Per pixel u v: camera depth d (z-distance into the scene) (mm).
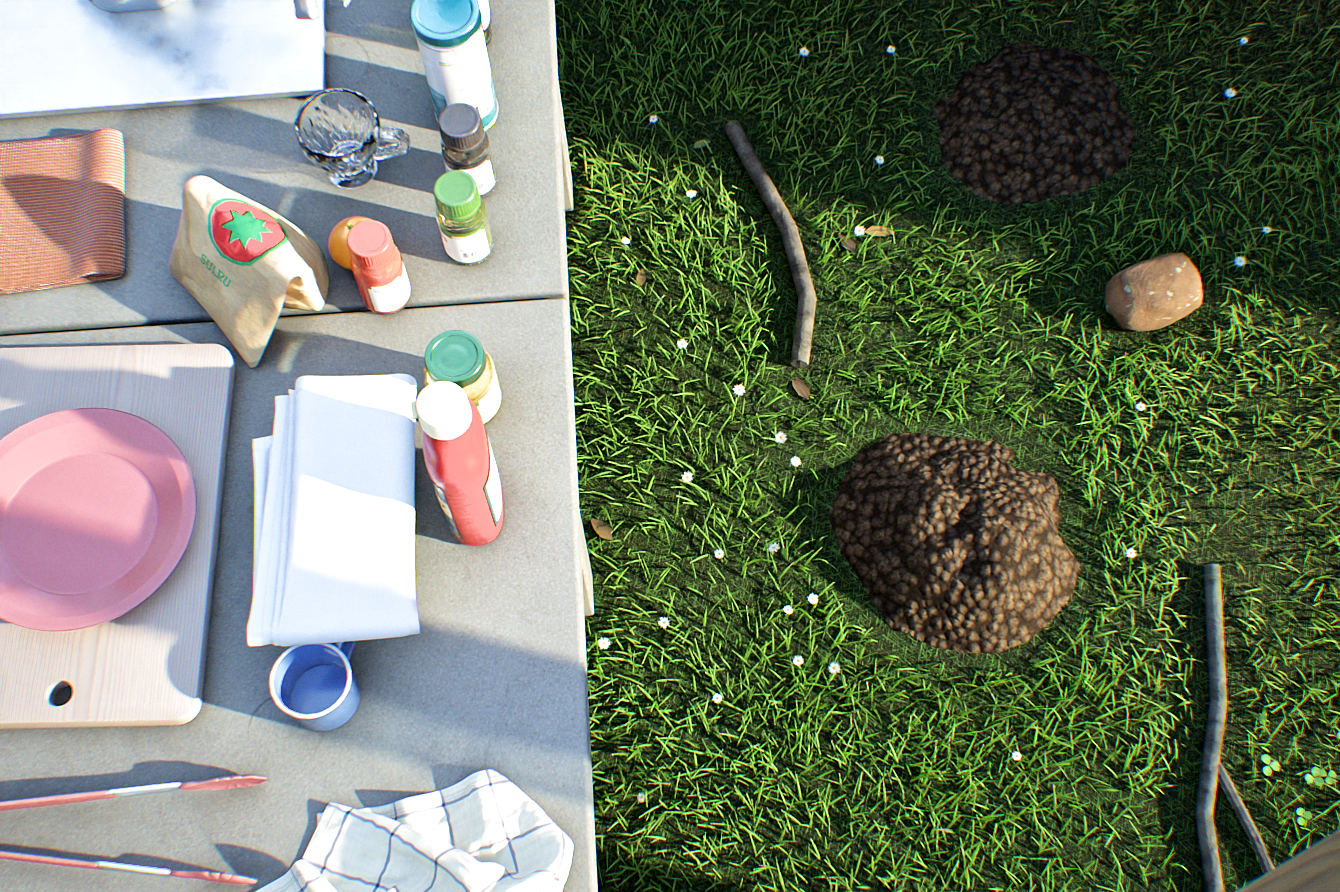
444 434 1289
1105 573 2345
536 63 1658
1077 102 2623
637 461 2422
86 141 1608
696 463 2420
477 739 1387
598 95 2678
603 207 2576
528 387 1516
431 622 1428
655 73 2693
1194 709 2266
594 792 2231
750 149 2605
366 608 1353
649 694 2283
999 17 2695
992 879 2179
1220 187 2595
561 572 1445
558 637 1422
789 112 2660
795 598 2336
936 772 2236
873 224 2576
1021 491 2347
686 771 2241
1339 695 2271
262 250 1470
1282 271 2533
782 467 2416
